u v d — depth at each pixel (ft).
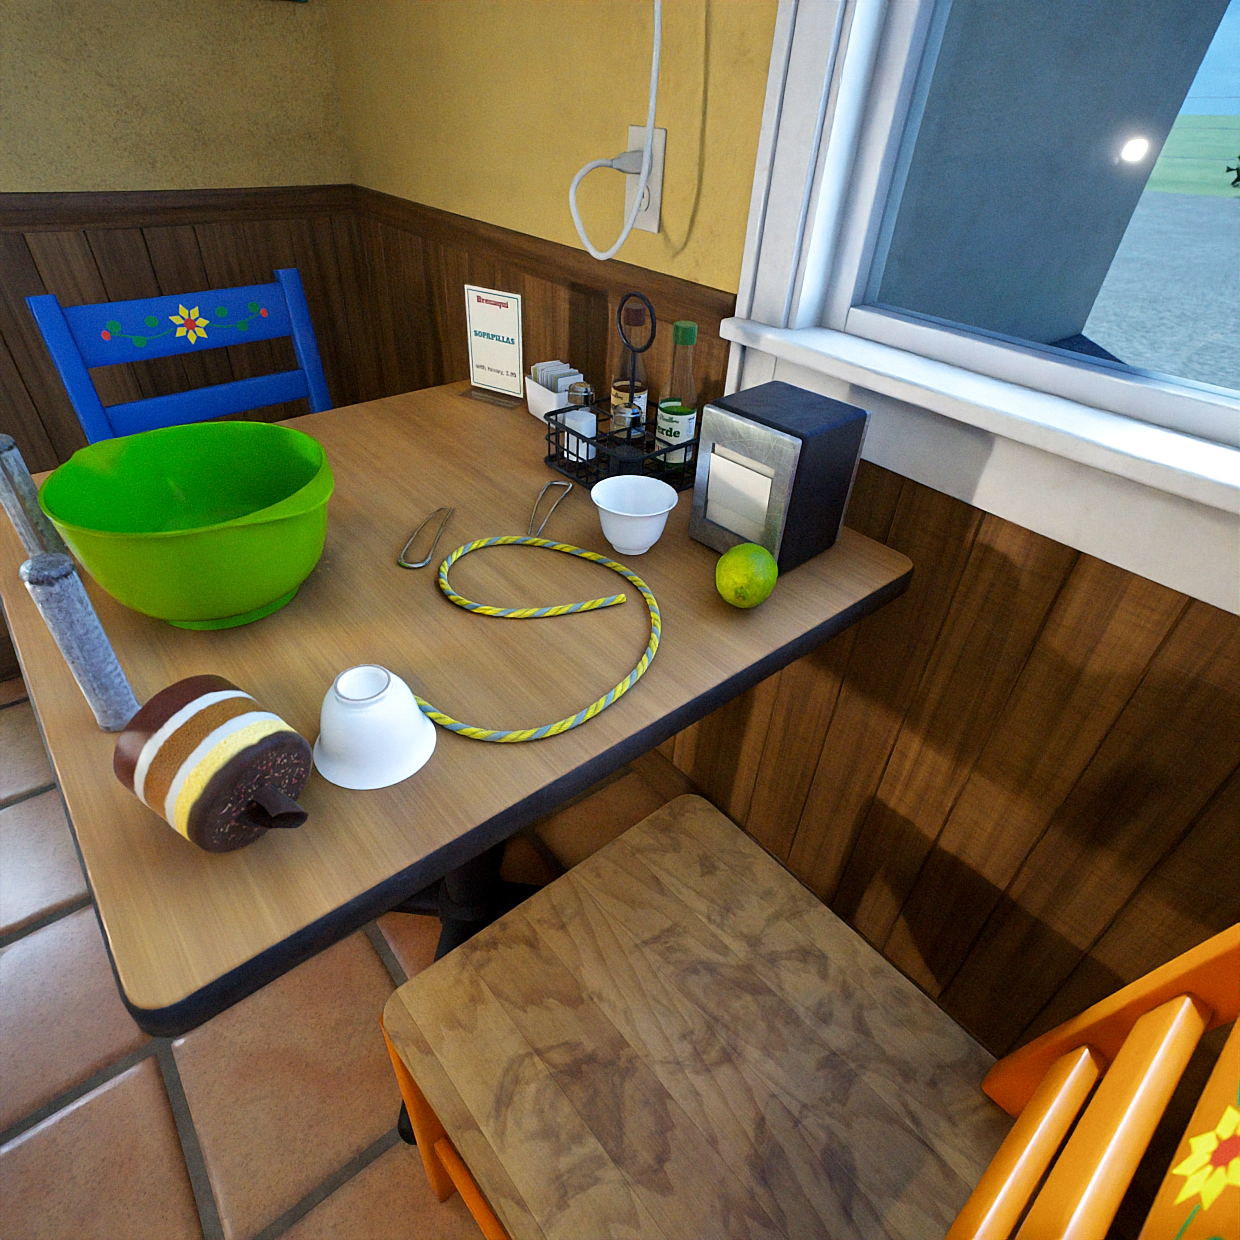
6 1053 3.478
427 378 5.441
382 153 4.825
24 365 4.677
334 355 5.838
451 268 4.624
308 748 1.526
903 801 3.200
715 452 2.368
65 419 4.944
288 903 1.427
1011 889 2.912
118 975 1.314
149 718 1.395
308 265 5.400
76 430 5.012
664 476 2.795
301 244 5.304
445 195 4.403
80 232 4.533
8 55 4.042
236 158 4.835
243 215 4.995
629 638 2.138
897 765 3.156
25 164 4.264
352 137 5.076
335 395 6.002
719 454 2.359
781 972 2.359
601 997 2.274
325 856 1.515
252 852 1.516
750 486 2.298
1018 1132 1.674
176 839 1.534
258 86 4.728
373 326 5.888
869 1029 2.225
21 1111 3.296
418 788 1.668
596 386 3.882
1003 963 3.076
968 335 2.498
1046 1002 2.985
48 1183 3.097
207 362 5.301
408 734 1.681
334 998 3.715
